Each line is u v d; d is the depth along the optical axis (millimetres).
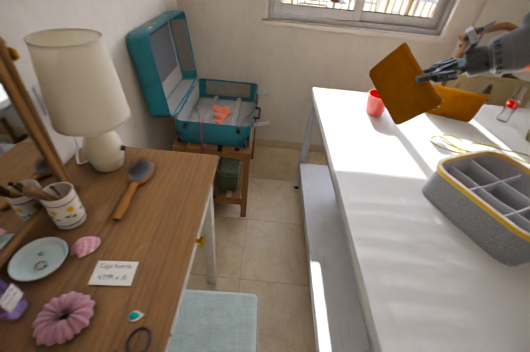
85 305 489
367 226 766
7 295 450
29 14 656
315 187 1613
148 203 721
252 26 1715
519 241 655
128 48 1141
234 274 1406
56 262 567
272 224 1675
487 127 1293
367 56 1785
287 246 1561
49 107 623
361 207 821
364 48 1754
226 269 1424
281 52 1806
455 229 781
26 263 560
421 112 818
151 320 503
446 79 749
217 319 802
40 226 640
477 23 1618
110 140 749
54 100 603
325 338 990
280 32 1727
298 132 2196
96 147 733
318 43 1754
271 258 1494
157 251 614
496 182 835
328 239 1332
